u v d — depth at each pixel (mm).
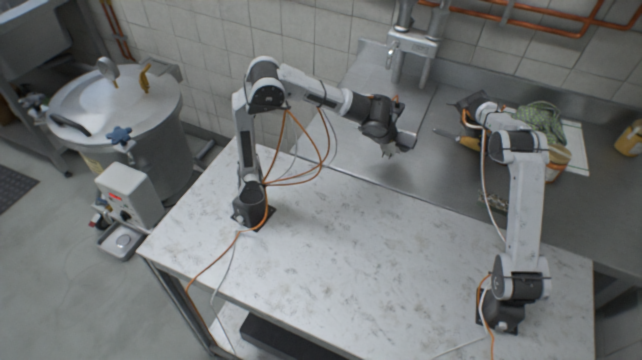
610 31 1099
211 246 941
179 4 1722
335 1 1394
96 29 2032
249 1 1552
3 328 1645
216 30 1738
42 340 1617
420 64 1402
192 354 1595
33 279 1793
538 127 1215
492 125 852
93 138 1359
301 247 945
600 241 985
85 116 1405
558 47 1186
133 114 1424
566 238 989
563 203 1063
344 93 760
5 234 1947
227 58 1833
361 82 1409
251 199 894
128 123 1403
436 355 784
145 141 1417
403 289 880
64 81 2459
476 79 1351
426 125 1262
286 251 937
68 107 1445
